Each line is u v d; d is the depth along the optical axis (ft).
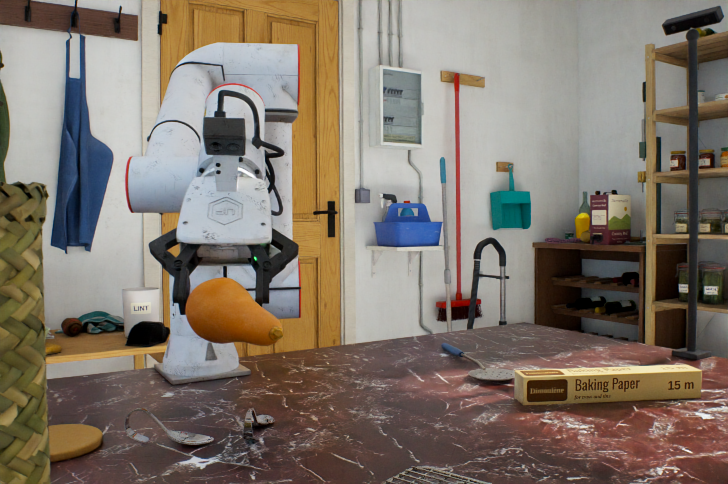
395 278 10.352
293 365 4.276
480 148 11.278
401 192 10.379
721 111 9.502
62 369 7.706
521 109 11.806
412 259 10.417
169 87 3.491
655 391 3.344
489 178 11.407
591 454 2.585
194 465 2.503
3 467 0.784
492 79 11.402
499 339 5.155
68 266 7.725
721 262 10.224
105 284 7.964
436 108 10.731
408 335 10.517
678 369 3.394
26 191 0.804
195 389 3.660
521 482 2.319
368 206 10.045
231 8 8.776
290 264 4.003
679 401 3.313
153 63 8.169
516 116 11.740
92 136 7.754
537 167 12.063
